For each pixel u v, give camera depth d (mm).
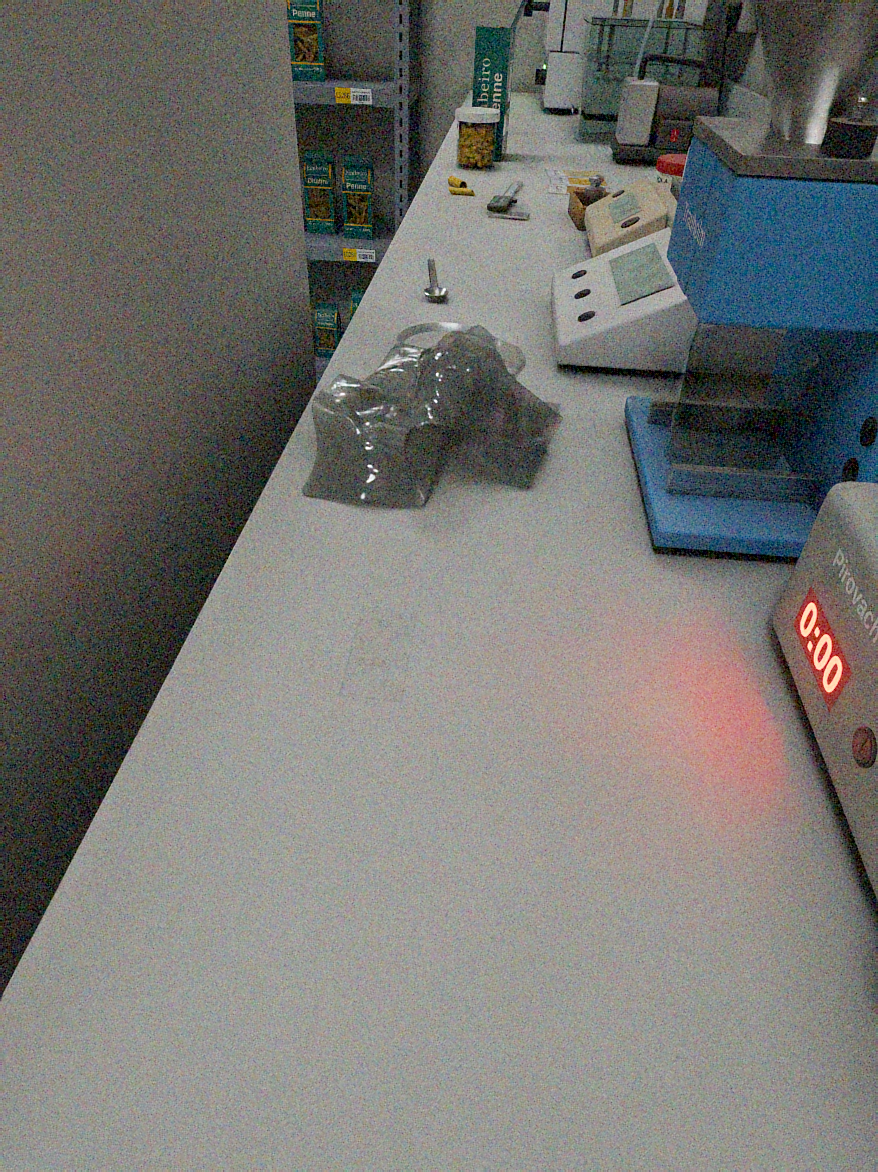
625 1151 217
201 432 551
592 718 343
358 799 306
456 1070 231
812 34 323
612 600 409
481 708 346
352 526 456
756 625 397
